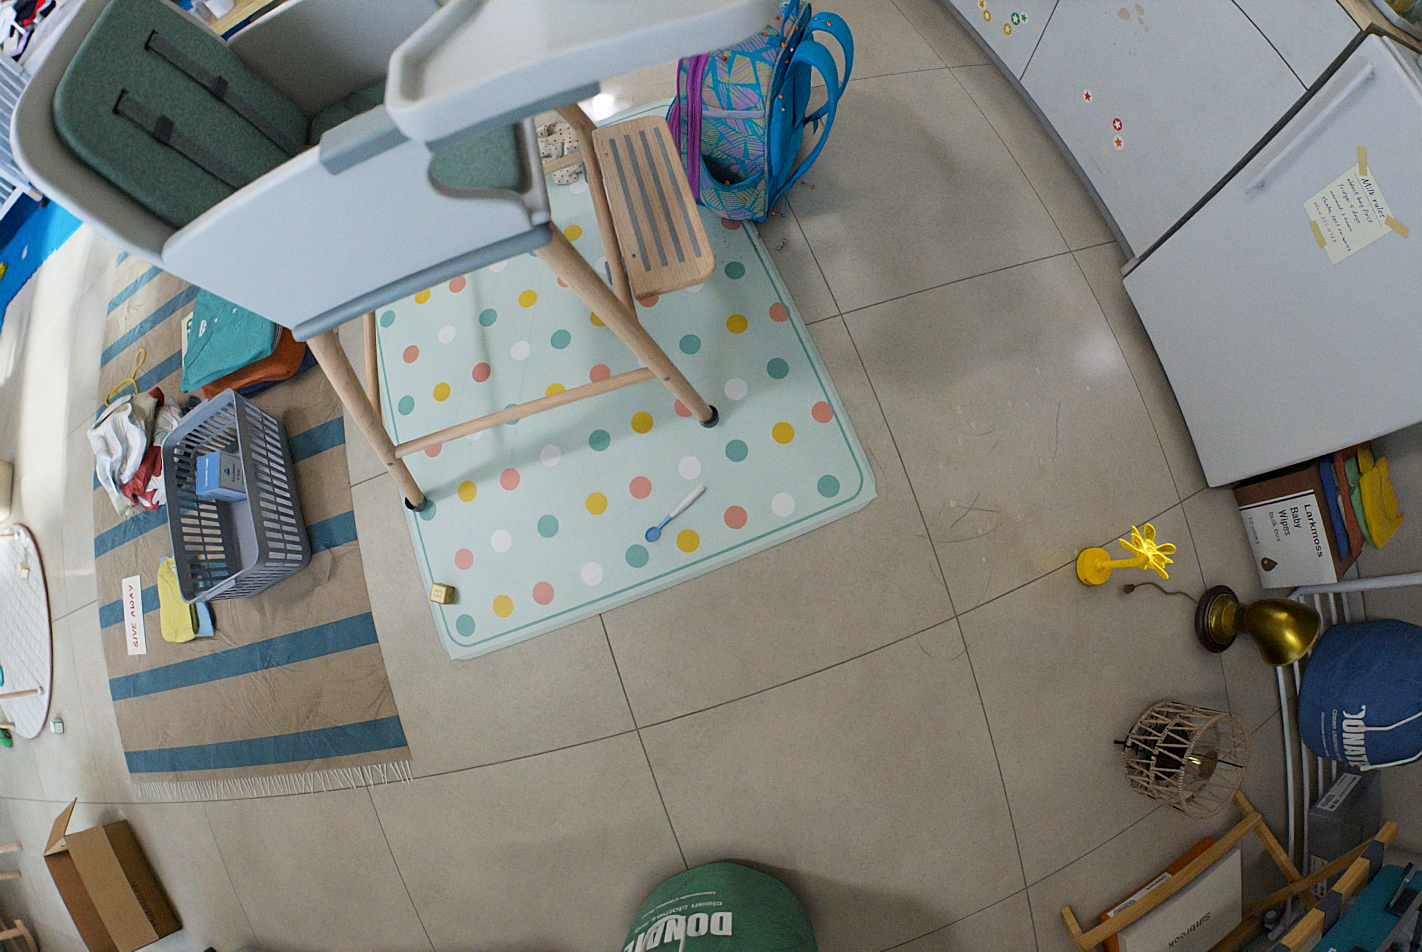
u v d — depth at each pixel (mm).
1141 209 911
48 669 1022
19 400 1278
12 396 1292
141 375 1198
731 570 1000
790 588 987
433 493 1061
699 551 1008
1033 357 1041
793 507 1012
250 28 430
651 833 911
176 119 356
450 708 977
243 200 359
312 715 980
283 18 441
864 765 914
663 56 328
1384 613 712
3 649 1046
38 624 1052
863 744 922
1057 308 1059
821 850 885
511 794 938
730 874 817
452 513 1050
